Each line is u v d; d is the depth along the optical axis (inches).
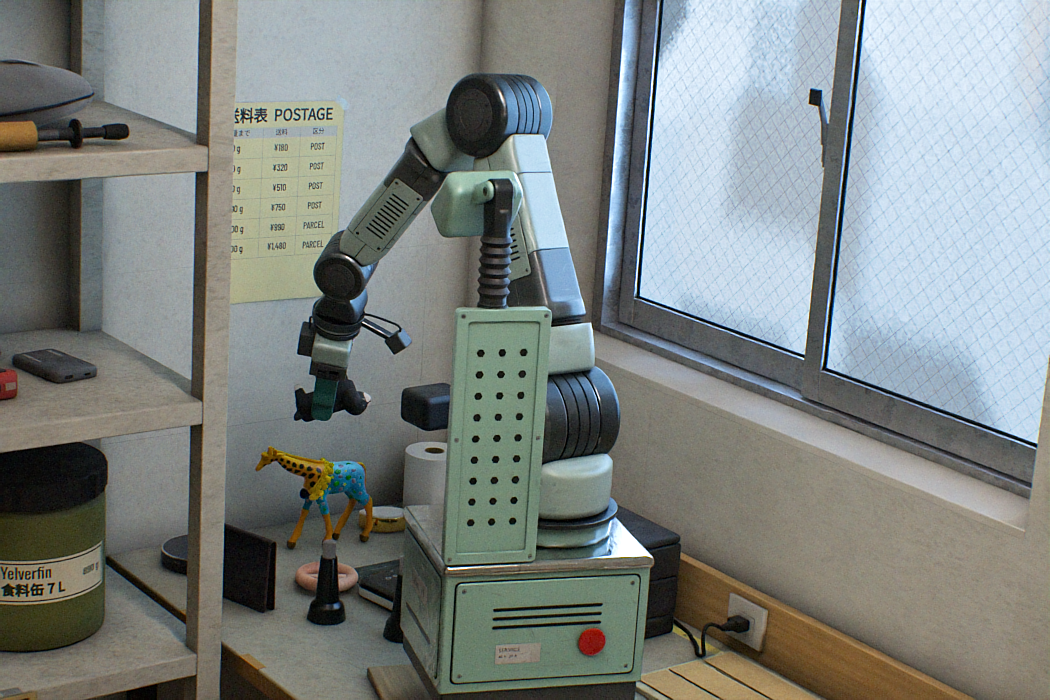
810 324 109.20
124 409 97.58
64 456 104.25
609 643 94.48
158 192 113.34
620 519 110.80
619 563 93.45
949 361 101.87
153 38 110.81
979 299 99.86
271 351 120.40
